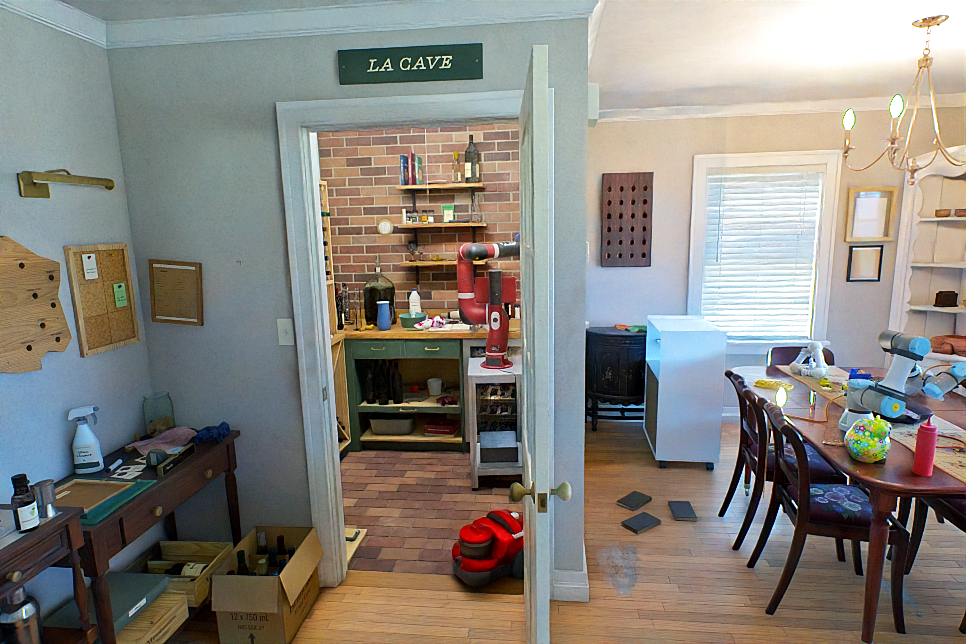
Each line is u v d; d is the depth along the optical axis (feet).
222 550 8.203
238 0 6.636
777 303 14.424
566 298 7.421
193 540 8.772
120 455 7.413
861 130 13.416
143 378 8.175
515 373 11.127
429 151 14.071
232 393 8.228
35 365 6.335
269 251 7.763
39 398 6.508
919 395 9.062
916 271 13.806
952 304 13.491
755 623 7.603
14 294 6.088
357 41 7.120
